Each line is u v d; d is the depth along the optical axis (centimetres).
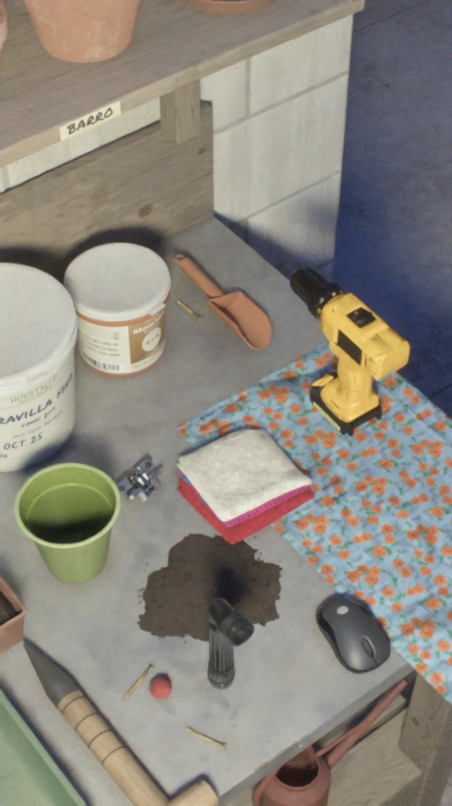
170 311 179.0
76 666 142.2
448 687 139.6
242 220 203.9
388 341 150.5
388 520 155.1
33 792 131.6
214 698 139.5
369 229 321.3
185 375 171.1
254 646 143.9
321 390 164.2
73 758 134.7
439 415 165.6
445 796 222.0
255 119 189.8
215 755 134.9
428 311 302.1
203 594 147.3
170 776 133.3
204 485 155.7
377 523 154.8
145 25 134.5
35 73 128.8
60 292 155.4
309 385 169.7
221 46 131.7
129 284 164.4
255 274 183.8
